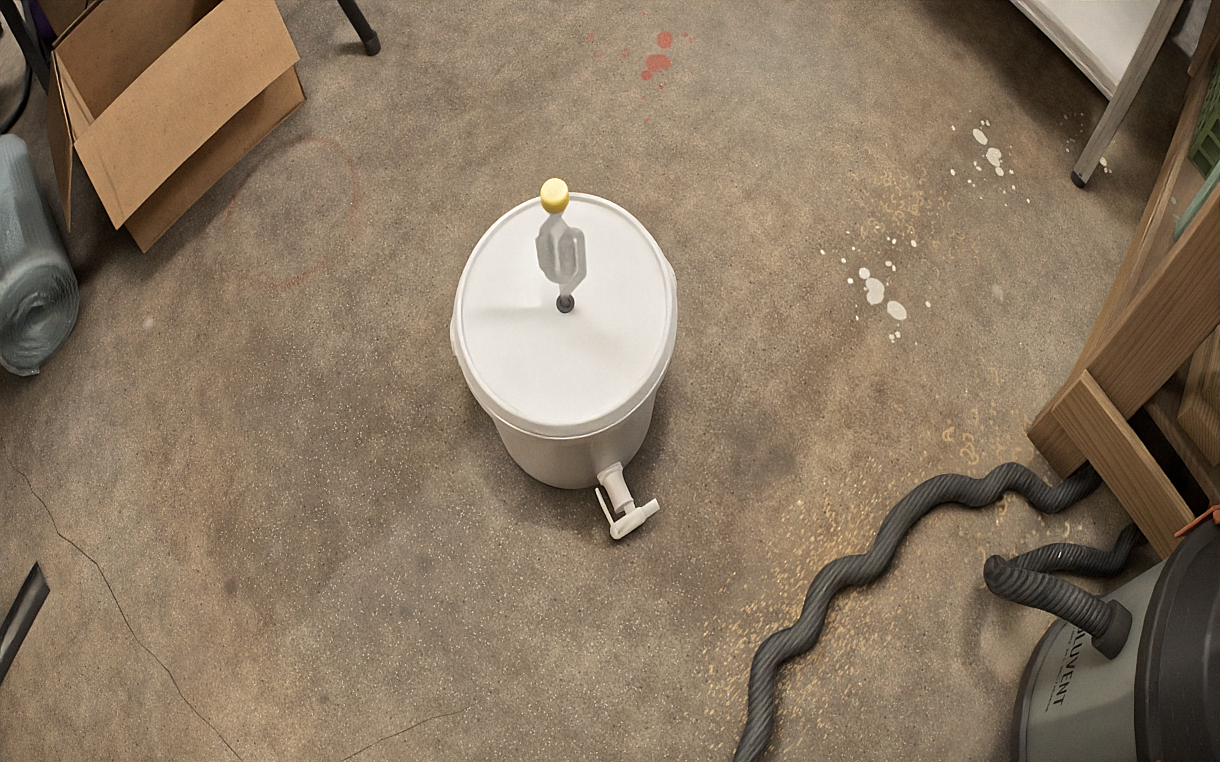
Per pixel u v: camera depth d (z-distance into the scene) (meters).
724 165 1.188
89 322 1.104
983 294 1.105
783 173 1.183
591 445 0.874
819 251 1.130
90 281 1.135
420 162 1.197
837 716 0.889
